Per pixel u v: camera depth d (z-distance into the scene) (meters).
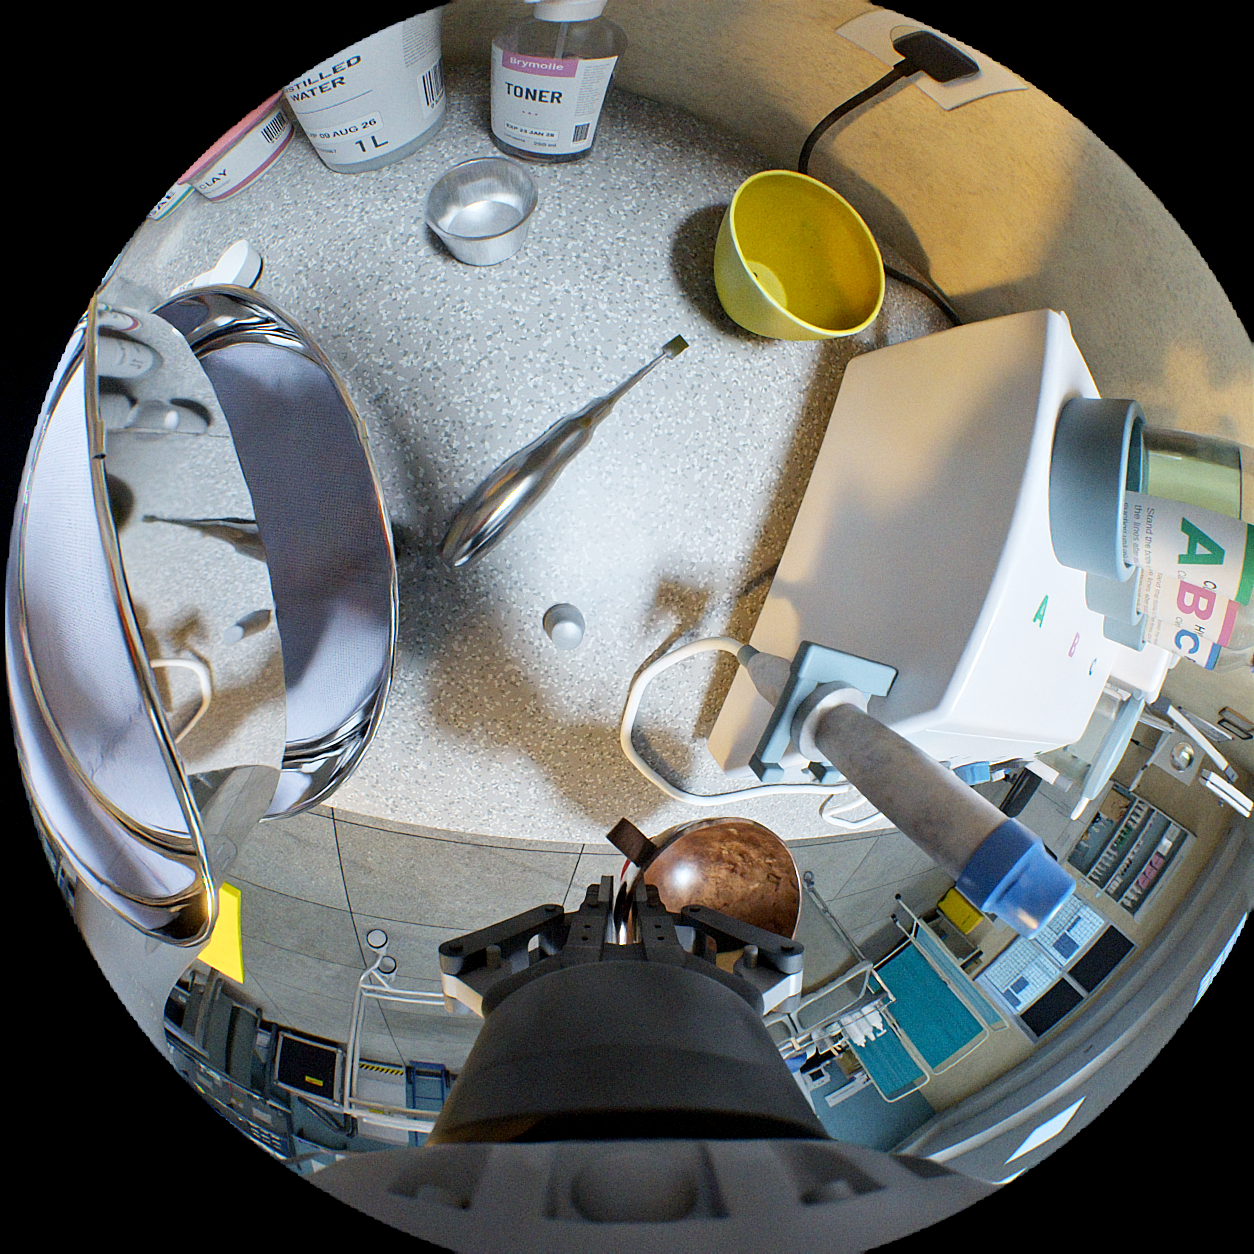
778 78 0.097
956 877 0.077
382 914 1.296
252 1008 1.275
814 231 0.162
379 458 0.142
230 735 0.069
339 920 1.243
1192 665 0.601
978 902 0.068
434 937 1.421
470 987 0.086
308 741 0.207
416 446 0.184
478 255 0.145
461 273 0.157
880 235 0.217
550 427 0.203
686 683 0.284
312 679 0.201
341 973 1.357
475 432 0.192
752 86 0.110
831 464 0.223
